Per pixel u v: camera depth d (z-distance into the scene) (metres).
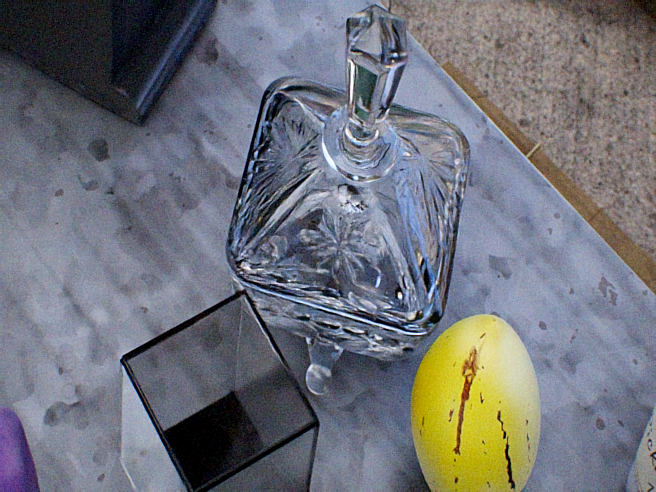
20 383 0.912
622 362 0.969
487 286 0.985
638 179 2.095
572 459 0.931
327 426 0.922
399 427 0.928
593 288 0.994
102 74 0.999
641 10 2.250
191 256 0.970
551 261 1.001
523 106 2.134
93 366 0.923
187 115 1.023
